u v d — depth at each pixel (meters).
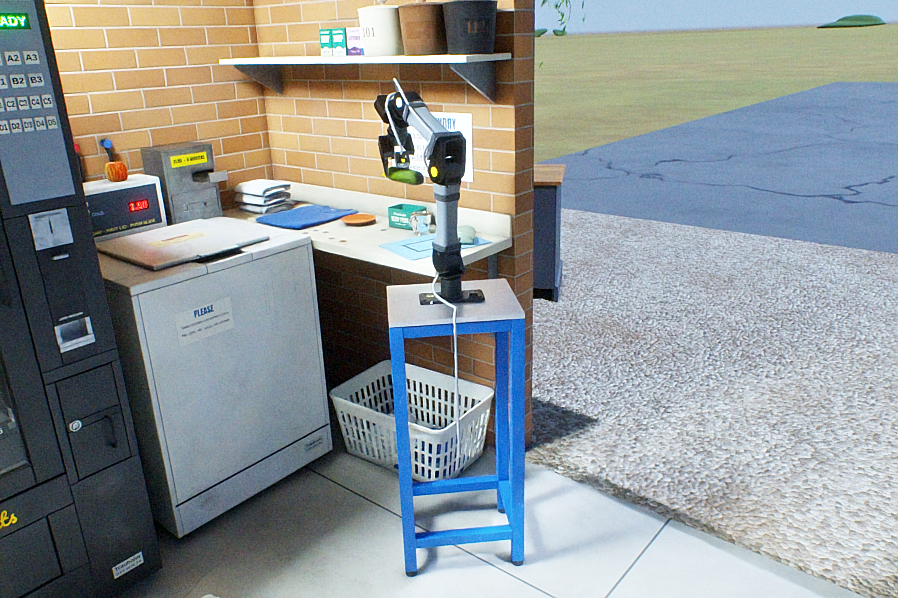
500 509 2.478
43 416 1.847
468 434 2.676
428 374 2.962
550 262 4.347
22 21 1.635
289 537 2.400
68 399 1.887
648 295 4.484
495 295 2.084
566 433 2.967
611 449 2.842
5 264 1.708
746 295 4.427
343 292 3.217
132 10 2.669
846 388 3.254
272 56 3.070
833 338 3.777
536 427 3.020
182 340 2.231
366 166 2.890
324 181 3.084
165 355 2.196
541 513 2.476
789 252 5.240
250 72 2.958
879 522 2.373
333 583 2.189
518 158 2.435
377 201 2.884
